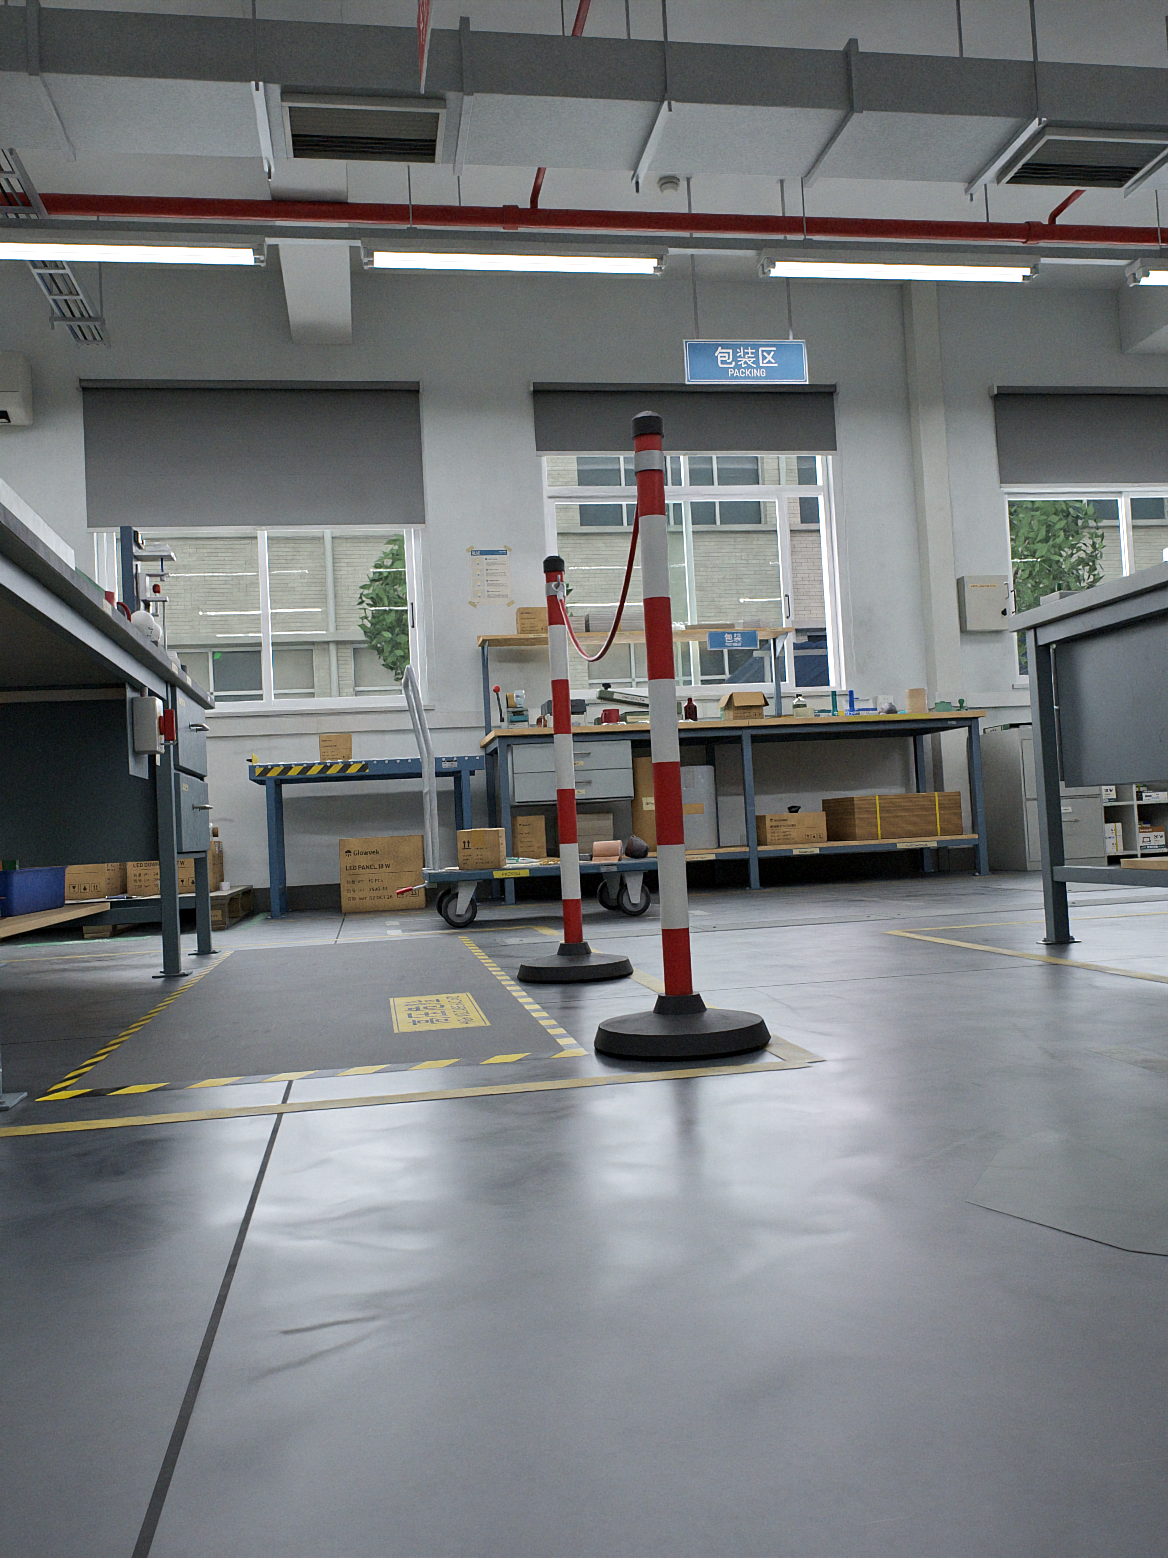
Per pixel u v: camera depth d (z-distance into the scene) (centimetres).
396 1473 63.7
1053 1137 121.2
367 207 498.2
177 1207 113.4
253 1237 103.5
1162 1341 74.4
